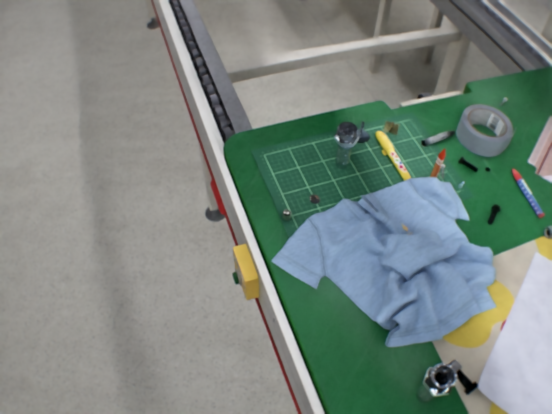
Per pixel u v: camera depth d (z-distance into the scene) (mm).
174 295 1628
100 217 1816
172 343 1526
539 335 706
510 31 1287
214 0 2753
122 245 1743
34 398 1395
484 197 876
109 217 1816
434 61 2424
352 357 696
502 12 1340
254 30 2557
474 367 680
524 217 849
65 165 1973
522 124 999
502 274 775
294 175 897
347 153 871
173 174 1944
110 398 1410
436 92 1733
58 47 2491
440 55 2459
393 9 2725
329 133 963
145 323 1565
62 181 1921
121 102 2206
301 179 892
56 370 1455
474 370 677
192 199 1870
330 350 703
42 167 1967
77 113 2165
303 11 2682
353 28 2585
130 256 1716
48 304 1593
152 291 1635
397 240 768
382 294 749
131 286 1645
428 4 2782
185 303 1611
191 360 1493
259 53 2429
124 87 2271
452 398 656
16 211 1828
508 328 716
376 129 972
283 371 862
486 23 1314
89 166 1969
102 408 1390
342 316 736
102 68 2365
